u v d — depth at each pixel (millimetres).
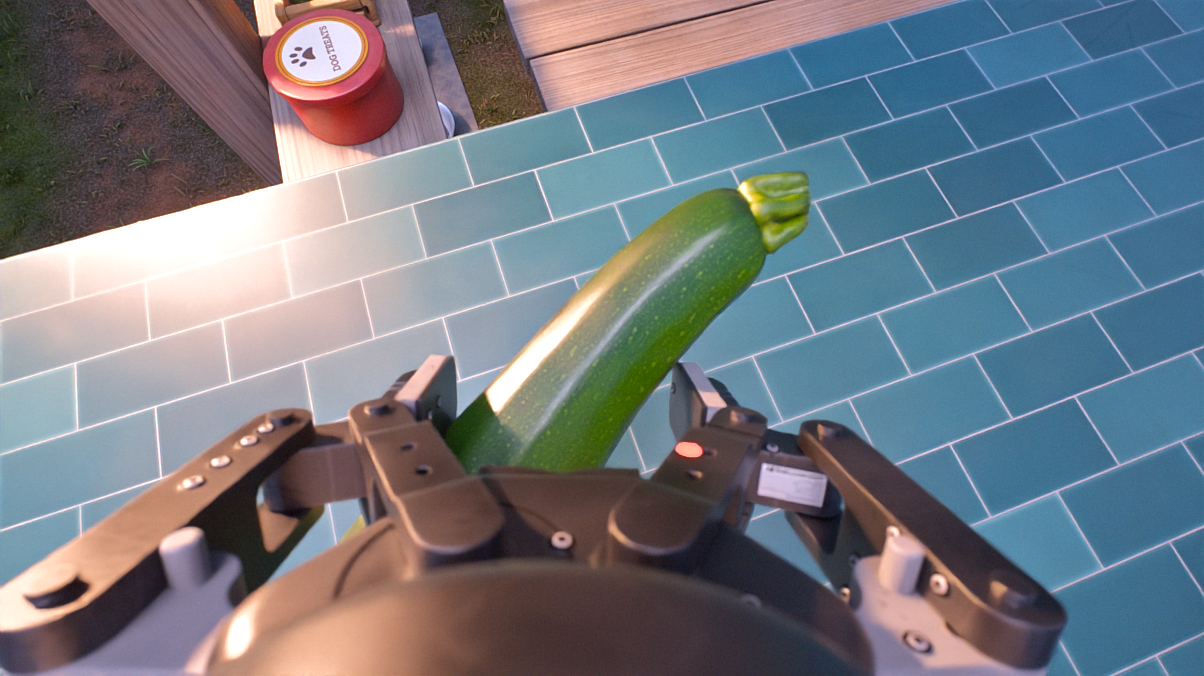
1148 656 272
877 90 391
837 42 405
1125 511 295
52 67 1407
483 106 1378
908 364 322
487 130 376
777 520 292
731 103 385
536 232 349
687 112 382
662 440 306
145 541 72
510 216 353
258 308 330
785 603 67
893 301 335
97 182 1292
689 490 81
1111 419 312
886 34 409
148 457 300
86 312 328
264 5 652
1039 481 300
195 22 520
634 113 382
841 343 326
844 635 63
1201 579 284
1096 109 387
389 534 77
